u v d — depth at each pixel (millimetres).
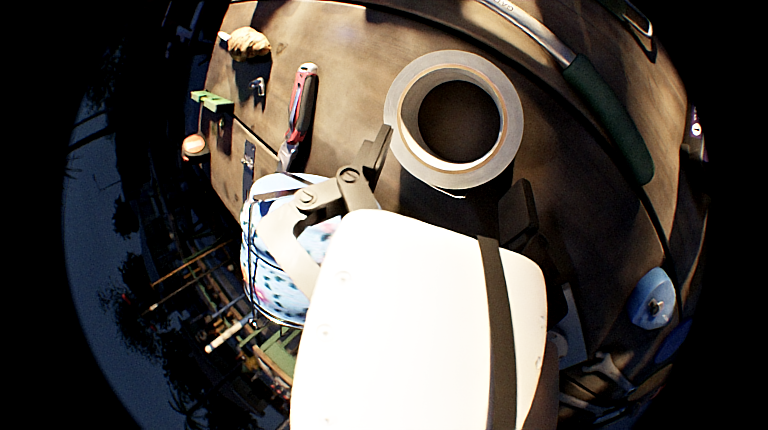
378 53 190
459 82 170
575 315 171
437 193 221
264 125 301
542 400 117
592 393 190
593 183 141
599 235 150
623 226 131
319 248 142
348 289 64
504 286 71
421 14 154
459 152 196
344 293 63
